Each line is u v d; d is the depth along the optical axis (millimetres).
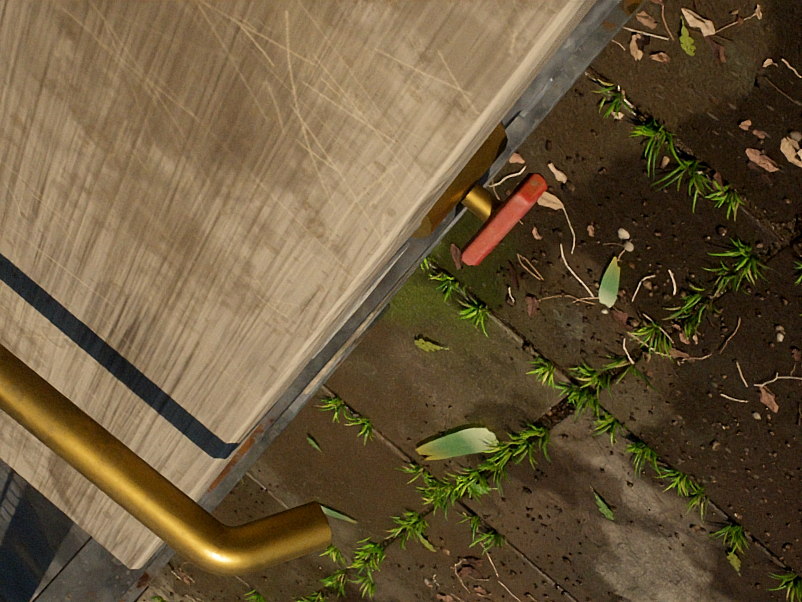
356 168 344
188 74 358
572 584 2317
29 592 1072
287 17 321
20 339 536
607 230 1698
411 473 2376
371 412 2317
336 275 380
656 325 1752
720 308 1671
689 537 2033
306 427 2483
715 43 1416
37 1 375
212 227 401
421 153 326
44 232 464
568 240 1751
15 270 497
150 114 380
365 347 2192
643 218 1648
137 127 388
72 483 610
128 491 456
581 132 1612
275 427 1965
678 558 2085
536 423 2071
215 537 457
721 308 1671
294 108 342
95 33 369
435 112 313
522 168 1711
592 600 2314
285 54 330
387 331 2126
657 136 1551
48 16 377
